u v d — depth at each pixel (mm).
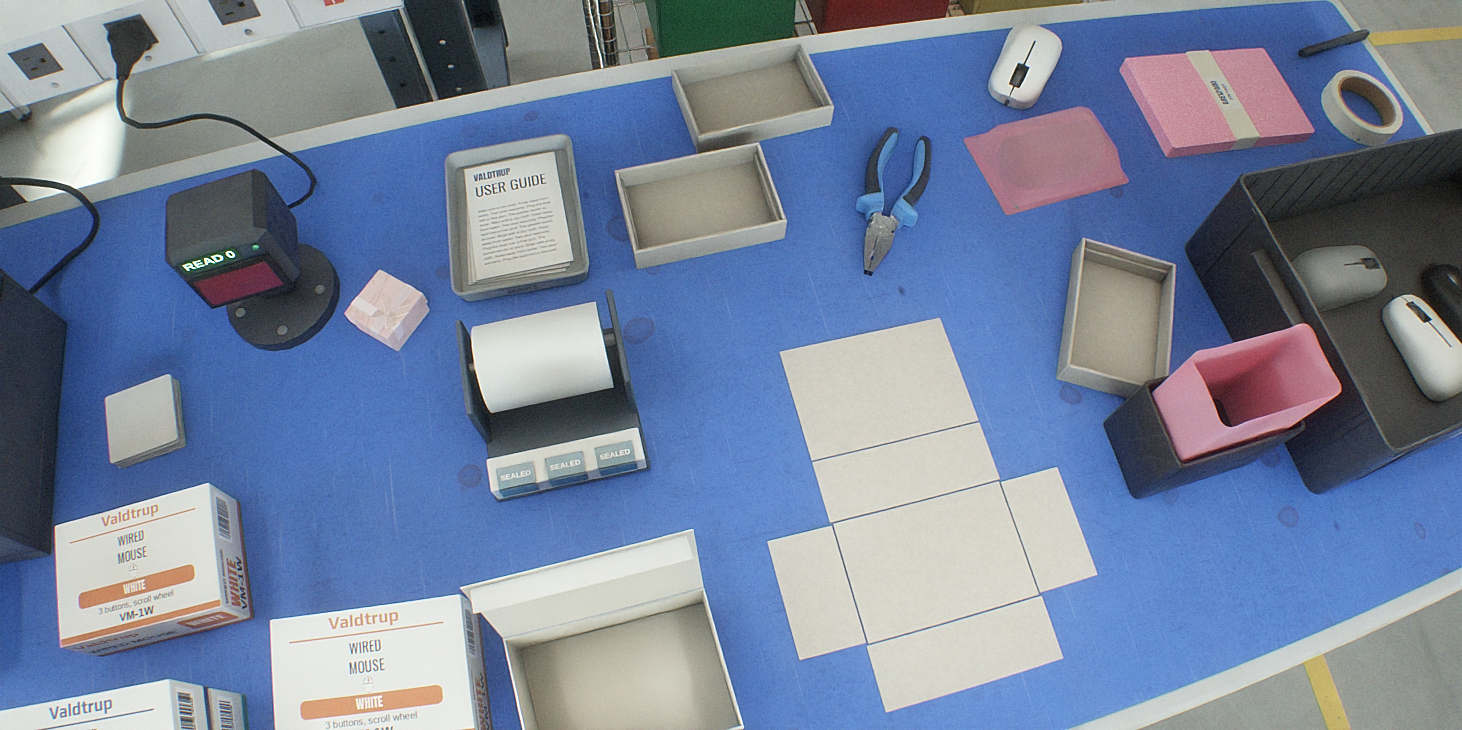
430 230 833
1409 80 2262
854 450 751
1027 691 667
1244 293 775
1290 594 706
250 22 665
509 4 2198
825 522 724
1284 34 1016
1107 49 979
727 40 1360
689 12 1289
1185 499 742
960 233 854
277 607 669
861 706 660
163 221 828
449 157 846
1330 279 797
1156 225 870
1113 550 720
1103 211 875
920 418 765
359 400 753
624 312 802
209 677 640
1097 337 805
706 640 676
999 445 759
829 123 903
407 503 715
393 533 703
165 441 710
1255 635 689
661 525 717
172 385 735
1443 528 735
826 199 865
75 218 827
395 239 827
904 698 661
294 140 879
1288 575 713
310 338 777
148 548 630
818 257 835
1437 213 888
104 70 655
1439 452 770
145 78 2070
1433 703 1498
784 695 661
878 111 918
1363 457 665
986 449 755
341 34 2142
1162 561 717
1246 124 911
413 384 762
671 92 918
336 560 690
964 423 765
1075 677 673
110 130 1992
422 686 600
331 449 732
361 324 753
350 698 592
